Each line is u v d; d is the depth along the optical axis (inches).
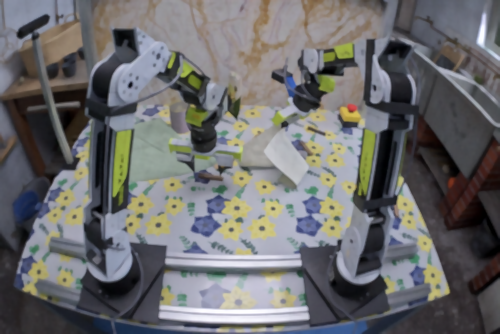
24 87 42.29
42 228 23.30
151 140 35.28
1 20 33.36
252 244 25.21
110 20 32.04
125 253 17.55
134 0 30.62
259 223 27.05
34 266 19.72
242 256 22.88
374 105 14.71
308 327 19.21
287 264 22.49
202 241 25.06
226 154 26.87
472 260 53.45
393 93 13.39
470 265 52.34
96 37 33.44
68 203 26.44
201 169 32.03
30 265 19.65
